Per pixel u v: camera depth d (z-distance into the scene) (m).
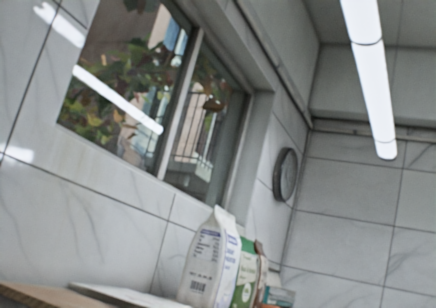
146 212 1.195
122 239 1.110
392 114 2.268
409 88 2.274
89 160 0.970
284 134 2.149
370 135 2.384
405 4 2.007
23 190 0.815
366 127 2.423
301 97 2.333
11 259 0.805
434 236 2.133
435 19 2.050
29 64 0.791
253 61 1.736
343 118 2.464
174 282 1.370
